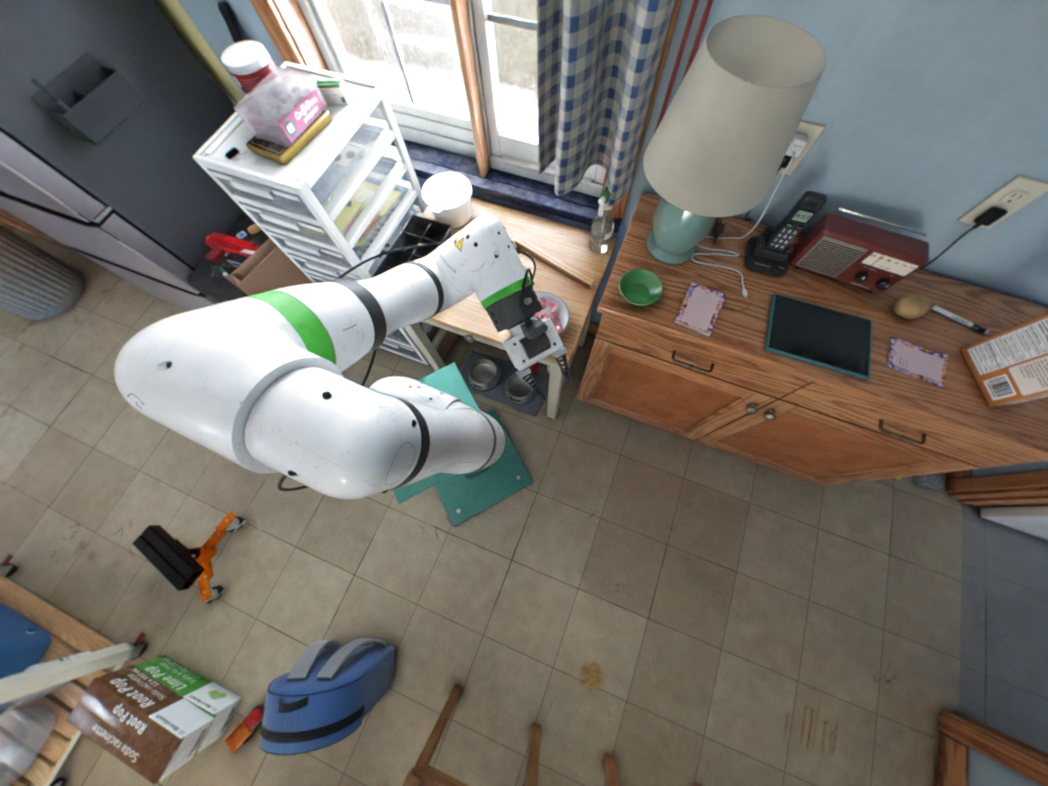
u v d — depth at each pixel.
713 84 0.534
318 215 0.862
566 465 1.604
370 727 1.298
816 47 0.543
